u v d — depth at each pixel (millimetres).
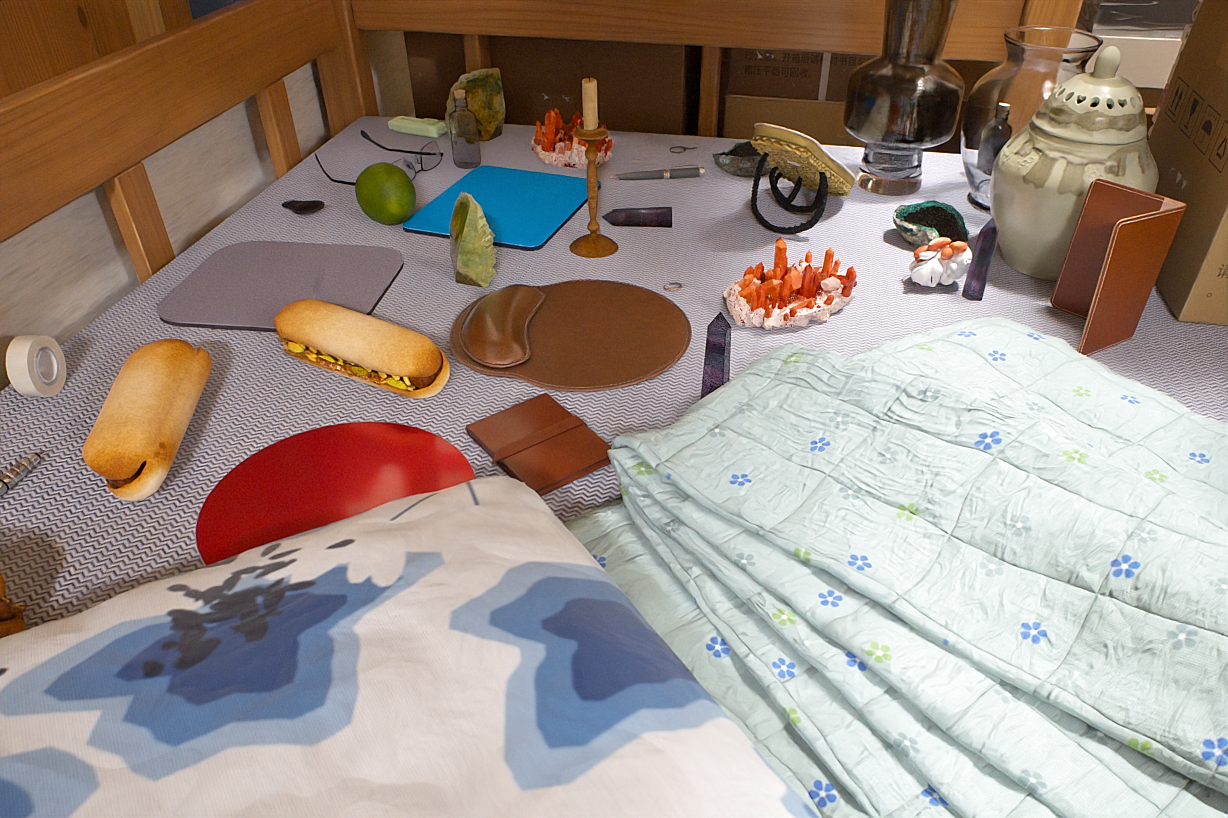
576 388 835
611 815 365
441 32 1412
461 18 1392
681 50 1488
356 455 762
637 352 885
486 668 417
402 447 770
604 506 692
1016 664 539
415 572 472
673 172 1244
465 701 404
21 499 721
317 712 398
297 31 1309
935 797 495
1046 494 591
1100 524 562
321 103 1537
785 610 588
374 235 1108
